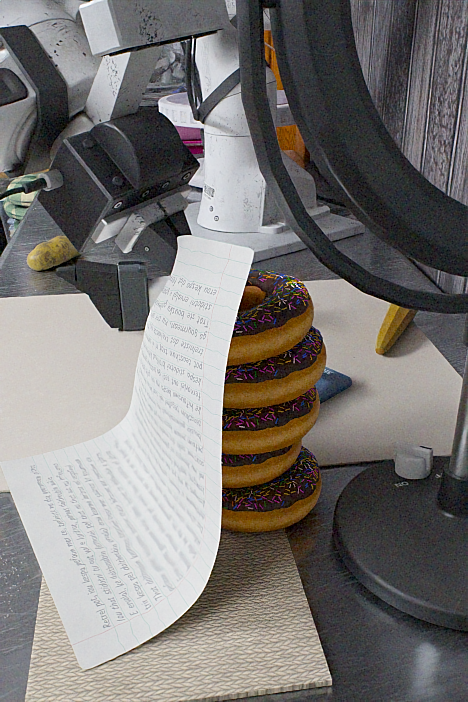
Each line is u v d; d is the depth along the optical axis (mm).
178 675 370
